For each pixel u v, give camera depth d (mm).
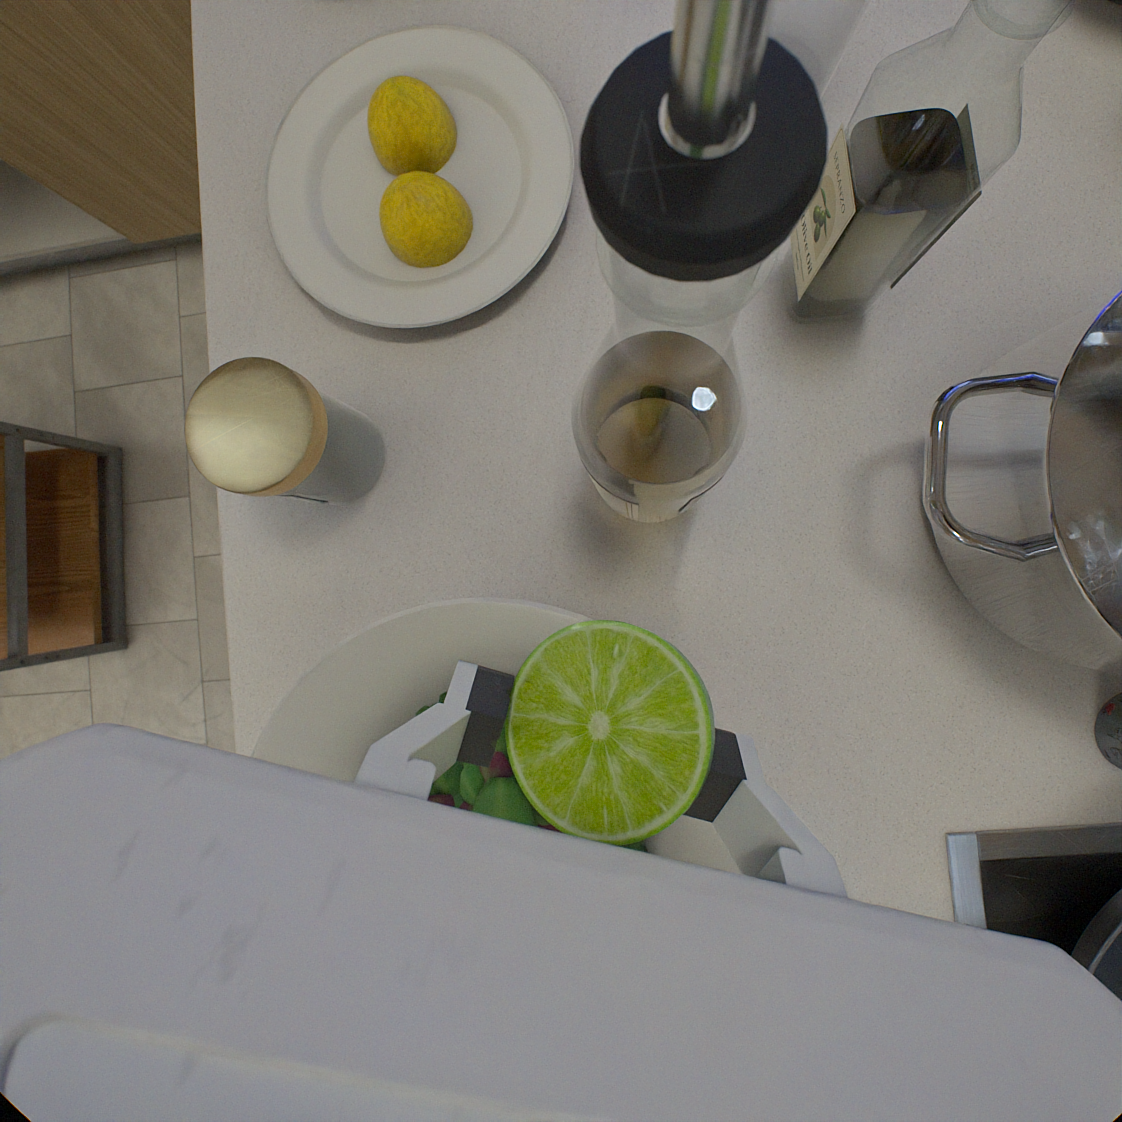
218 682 1355
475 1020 74
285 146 367
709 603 345
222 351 384
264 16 391
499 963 81
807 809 334
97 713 1385
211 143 392
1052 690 323
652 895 96
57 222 1293
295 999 71
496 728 133
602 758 135
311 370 377
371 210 368
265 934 75
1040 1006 98
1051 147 334
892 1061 84
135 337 1414
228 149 390
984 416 282
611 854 101
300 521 374
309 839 87
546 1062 73
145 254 1420
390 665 298
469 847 94
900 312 340
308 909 79
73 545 1338
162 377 1401
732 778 137
